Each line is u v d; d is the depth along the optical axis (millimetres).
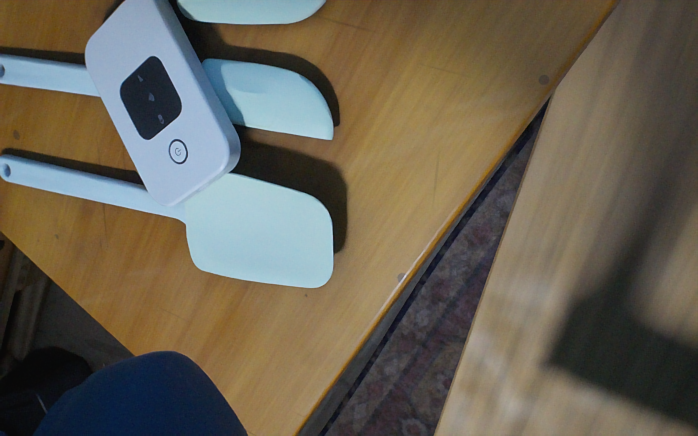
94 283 421
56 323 1758
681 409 338
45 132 396
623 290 332
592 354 351
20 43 382
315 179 319
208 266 347
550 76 255
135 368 52
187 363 56
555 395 369
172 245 378
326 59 296
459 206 290
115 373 52
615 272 331
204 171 313
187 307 389
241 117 312
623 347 342
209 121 305
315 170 318
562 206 333
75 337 1739
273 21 296
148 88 320
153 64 316
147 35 314
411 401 1297
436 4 266
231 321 377
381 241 314
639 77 298
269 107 303
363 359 1323
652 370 339
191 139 313
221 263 343
